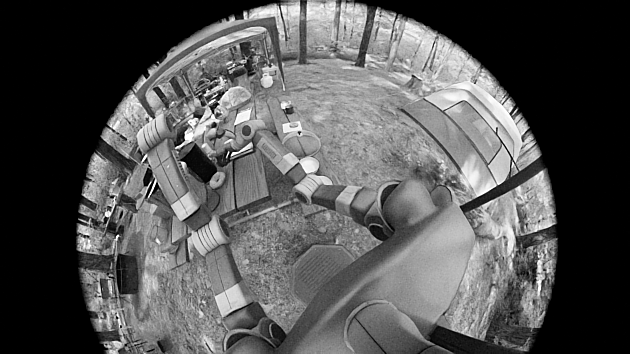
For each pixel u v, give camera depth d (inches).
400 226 8.09
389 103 73.21
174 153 5.07
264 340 7.41
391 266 5.39
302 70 96.38
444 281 5.22
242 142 13.41
